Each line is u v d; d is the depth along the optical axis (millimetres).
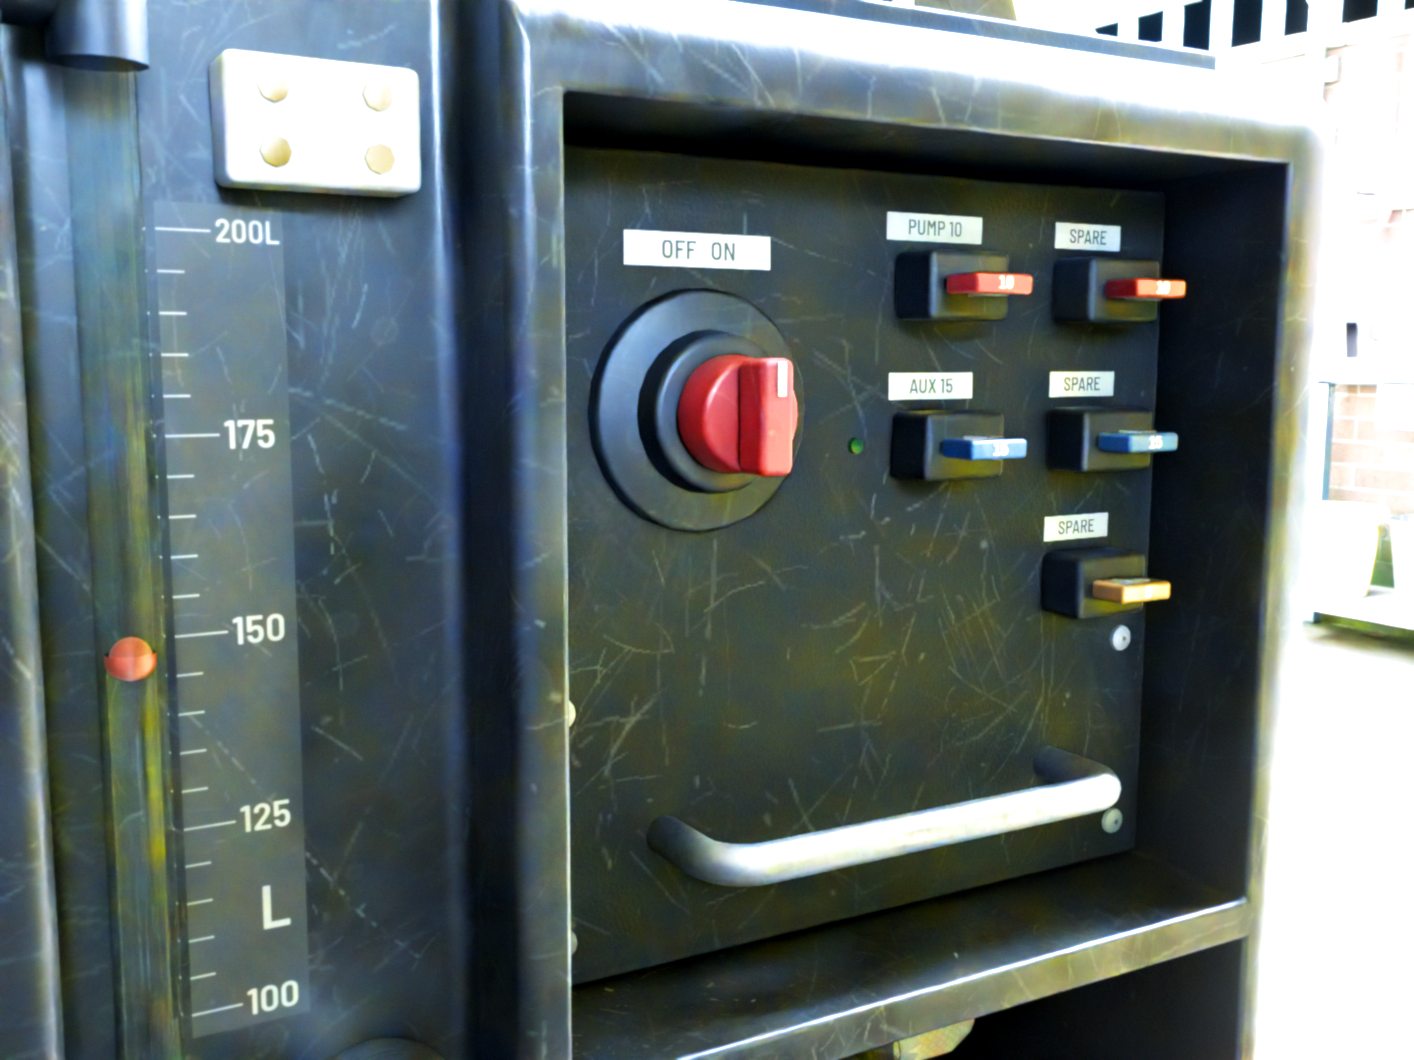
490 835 309
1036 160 382
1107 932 393
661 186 337
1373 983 2015
